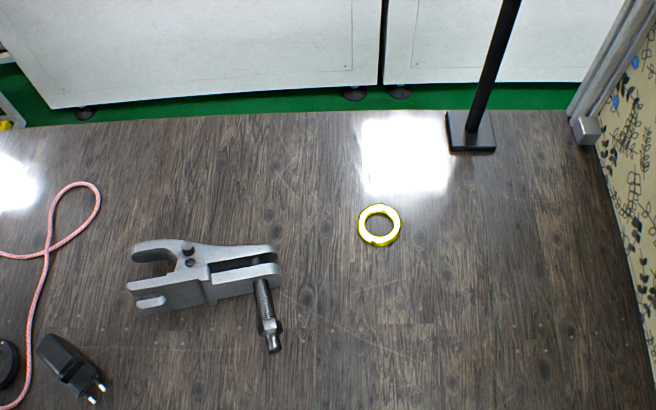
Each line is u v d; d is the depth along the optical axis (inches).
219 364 20.16
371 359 20.04
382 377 19.68
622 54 20.41
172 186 24.36
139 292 19.32
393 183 23.91
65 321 21.20
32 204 24.24
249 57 56.18
